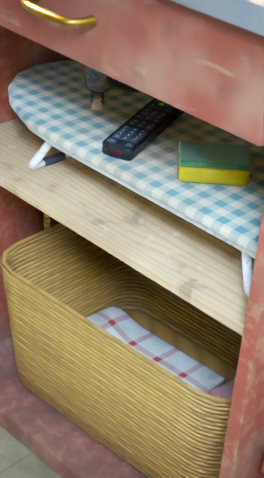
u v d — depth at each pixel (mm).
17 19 1175
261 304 1064
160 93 1040
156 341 1771
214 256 1242
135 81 1062
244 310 1146
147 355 1733
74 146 1294
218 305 1151
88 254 1730
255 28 900
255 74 937
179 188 1213
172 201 1188
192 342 1782
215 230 1149
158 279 1208
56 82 1469
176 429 1376
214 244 1267
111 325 1782
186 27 981
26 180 1378
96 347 1433
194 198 1194
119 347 1385
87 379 1490
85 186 1375
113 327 1781
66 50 1129
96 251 1744
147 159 1274
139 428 1444
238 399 1144
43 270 1655
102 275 1781
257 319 1075
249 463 1223
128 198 1355
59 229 1647
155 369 1346
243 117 967
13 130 1511
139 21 1027
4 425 1608
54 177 1391
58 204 1327
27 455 1565
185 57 996
